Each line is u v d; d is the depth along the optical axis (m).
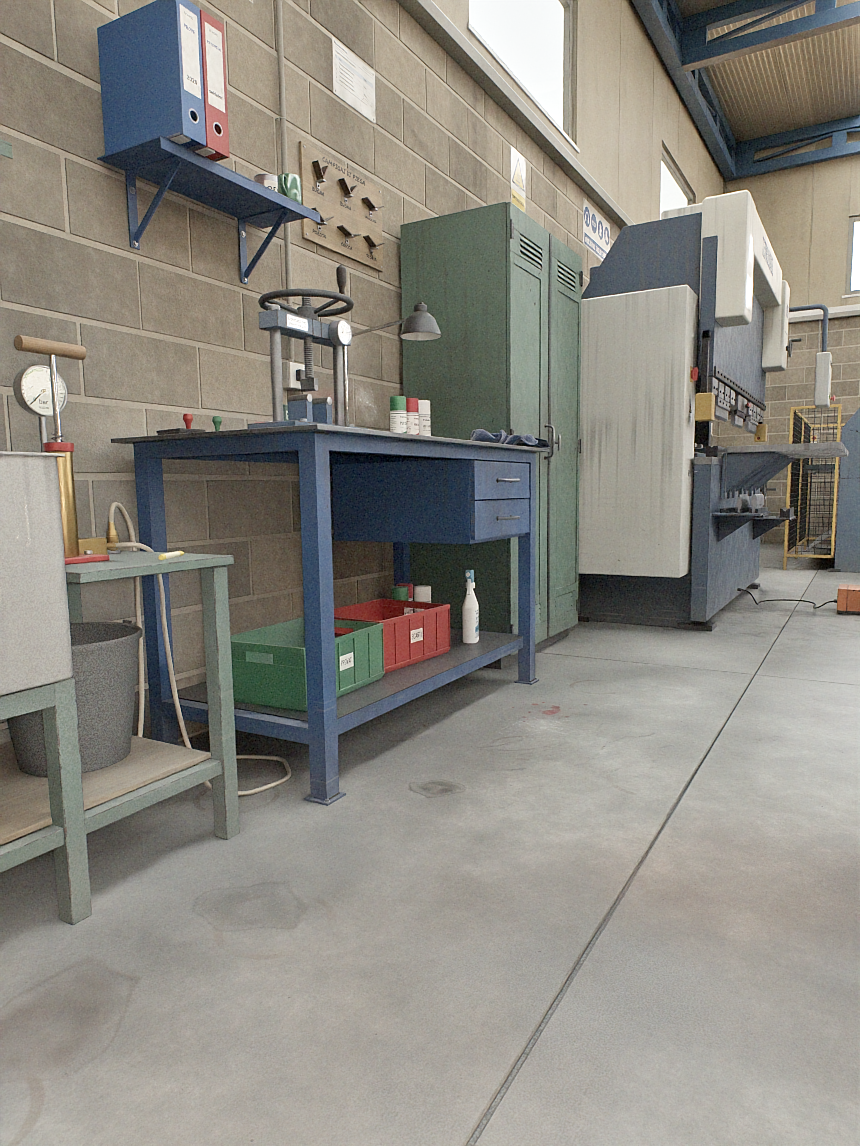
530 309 3.123
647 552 3.795
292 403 1.875
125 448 2.075
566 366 3.519
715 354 3.732
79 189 1.918
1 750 1.665
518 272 3.000
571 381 3.586
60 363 1.897
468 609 2.772
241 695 2.043
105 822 1.374
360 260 2.939
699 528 3.819
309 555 1.765
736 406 4.476
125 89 1.904
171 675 1.787
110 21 1.970
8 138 1.757
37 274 1.834
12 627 1.190
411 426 2.939
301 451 1.741
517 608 3.150
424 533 2.542
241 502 2.468
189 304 2.242
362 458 2.870
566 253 3.430
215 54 1.904
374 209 2.959
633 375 3.729
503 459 2.602
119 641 1.517
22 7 1.769
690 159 7.911
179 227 2.195
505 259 2.925
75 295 1.924
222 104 1.932
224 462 2.394
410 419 2.936
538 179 4.429
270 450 1.788
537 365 3.217
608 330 3.765
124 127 1.921
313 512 1.745
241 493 2.466
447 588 3.228
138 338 2.094
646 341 3.679
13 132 1.770
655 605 4.065
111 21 1.900
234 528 2.446
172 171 1.958
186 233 2.218
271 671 1.985
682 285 3.573
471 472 2.428
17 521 1.188
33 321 1.831
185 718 2.047
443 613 2.603
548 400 3.324
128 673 1.570
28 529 1.205
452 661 2.504
